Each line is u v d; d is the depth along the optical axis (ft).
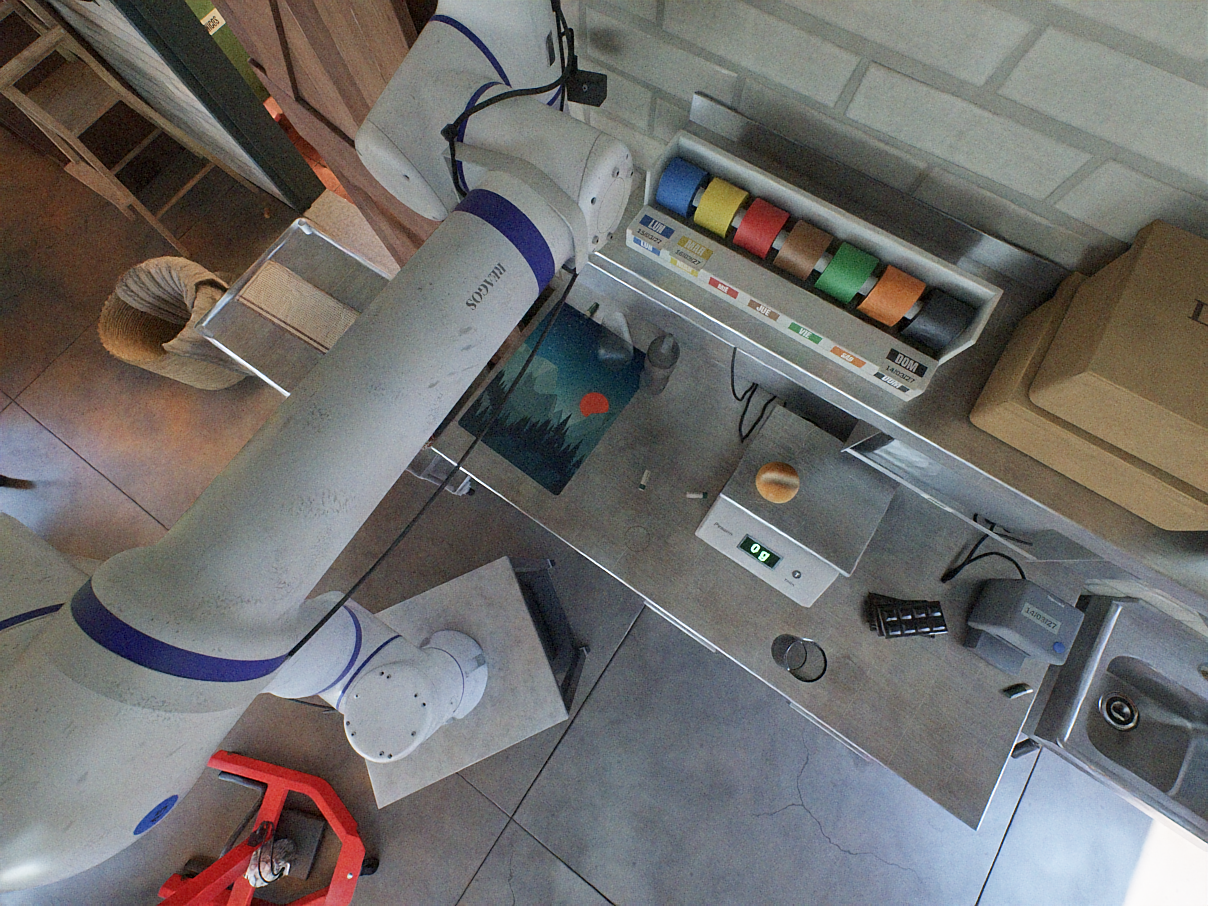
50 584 1.022
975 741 2.916
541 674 3.378
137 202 6.632
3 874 0.775
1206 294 1.243
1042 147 1.444
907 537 3.233
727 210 1.689
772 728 5.597
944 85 1.462
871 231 1.595
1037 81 1.330
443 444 3.501
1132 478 1.433
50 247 7.636
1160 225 1.298
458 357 1.139
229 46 7.434
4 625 0.906
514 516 6.319
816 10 1.487
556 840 5.380
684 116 2.076
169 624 0.855
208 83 5.729
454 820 5.459
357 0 1.950
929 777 2.876
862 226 1.600
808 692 3.012
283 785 5.355
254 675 0.985
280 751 5.696
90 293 7.397
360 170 3.739
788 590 3.033
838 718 2.970
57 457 6.730
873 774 5.449
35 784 0.782
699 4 1.663
